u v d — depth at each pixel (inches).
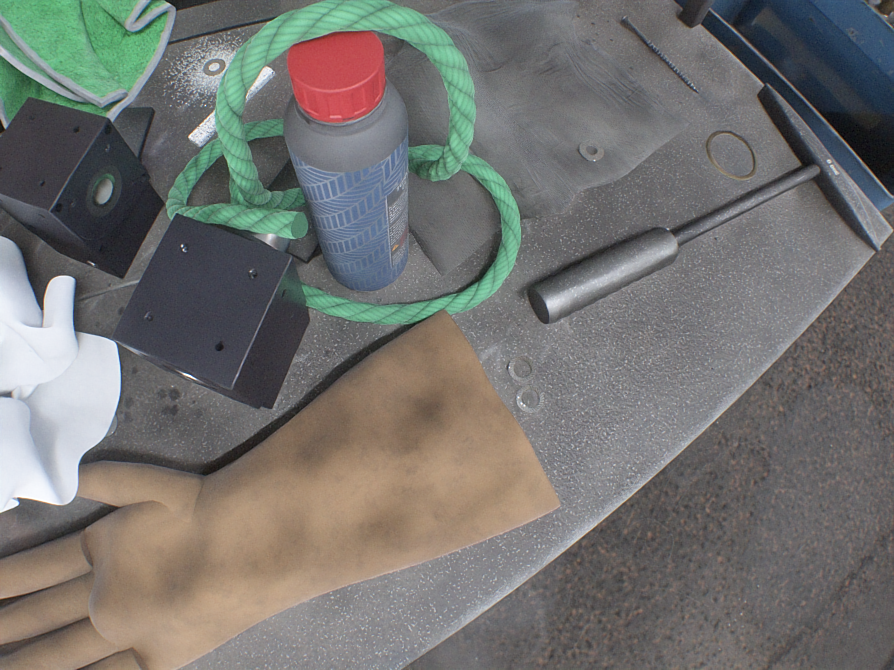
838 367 46.54
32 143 10.20
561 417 12.68
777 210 14.87
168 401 12.37
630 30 16.87
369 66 7.24
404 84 14.25
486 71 15.27
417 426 11.47
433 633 11.00
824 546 41.03
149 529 10.19
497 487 11.42
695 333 13.49
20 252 12.24
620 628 38.78
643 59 16.45
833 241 14.65
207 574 9.86
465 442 11.41
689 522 41.65
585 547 40.85
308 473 10.79
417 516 10.87
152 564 10.15
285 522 10.82
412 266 13.73
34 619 9.55
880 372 46.55
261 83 15.23
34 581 9.79
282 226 9.19
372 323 13.22
